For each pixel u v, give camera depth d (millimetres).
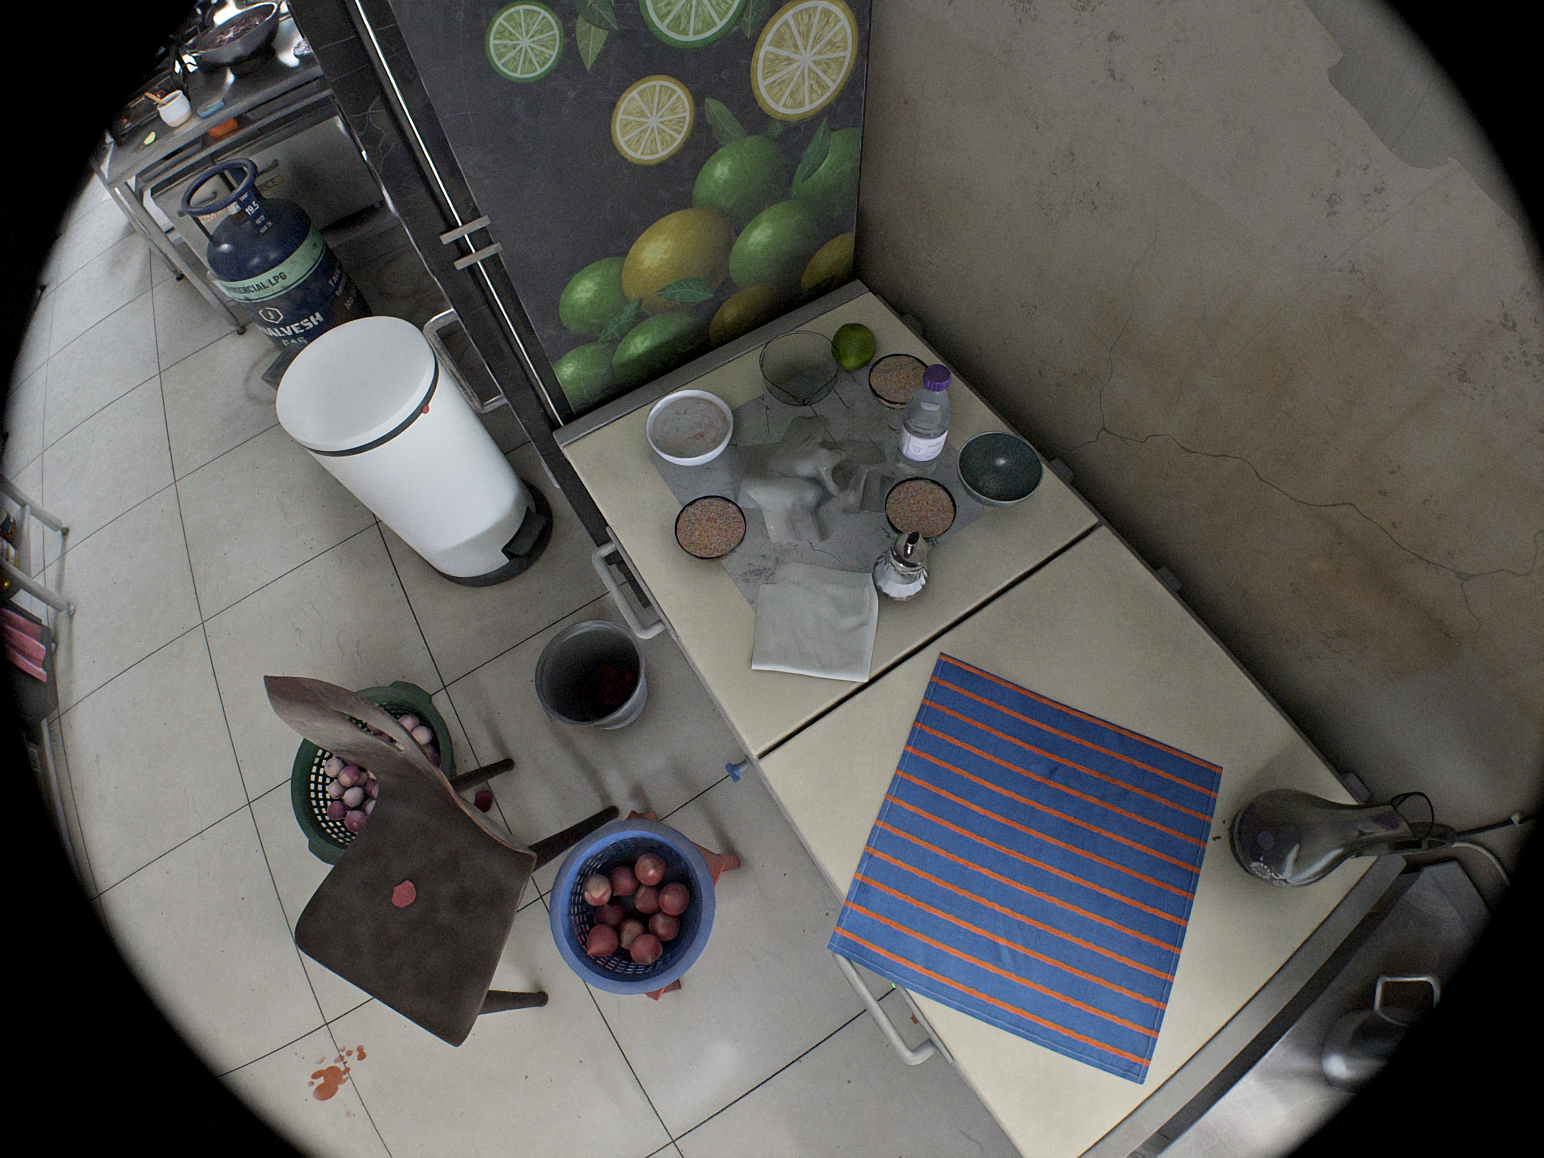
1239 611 956
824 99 908
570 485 1243
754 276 1101
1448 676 694
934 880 783
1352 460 690
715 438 1016
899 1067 1369
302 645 1825
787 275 1143
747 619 936
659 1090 1352
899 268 1253
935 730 863
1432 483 619
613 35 688
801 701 884
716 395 1039
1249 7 535
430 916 1159
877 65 1003
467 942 1134
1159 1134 723
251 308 1904
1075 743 852
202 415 2218
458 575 1887
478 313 865
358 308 2153
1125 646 910
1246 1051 802
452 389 1505
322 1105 1300
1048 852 793
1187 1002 711
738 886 1547
